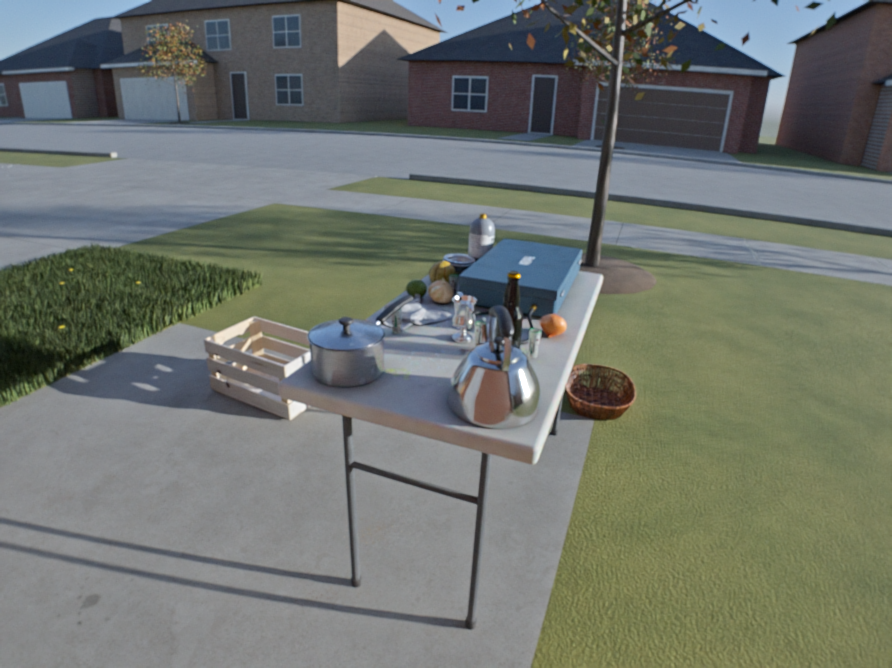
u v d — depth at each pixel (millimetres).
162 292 3423
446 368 1304
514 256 1880
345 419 1290
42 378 2433
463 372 1099
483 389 1060
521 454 1031
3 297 3215
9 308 3110
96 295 3368
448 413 1120
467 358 1110
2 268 3796
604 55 3767
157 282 3572
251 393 2355
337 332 1216
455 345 1425
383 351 1255
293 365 2237
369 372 1211
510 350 1039
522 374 1073
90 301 3267
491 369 1062
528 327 1554
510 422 1067
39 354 2551
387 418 1123
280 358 2655
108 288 3470
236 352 2307
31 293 3341
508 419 1064
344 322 1212
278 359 2663
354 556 1472
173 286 3575
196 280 3701
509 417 1063
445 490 1263
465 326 1416
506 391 1055
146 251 4298
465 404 1079
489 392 1055
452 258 1981
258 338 2663
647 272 4463
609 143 4046
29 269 3793
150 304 3237
